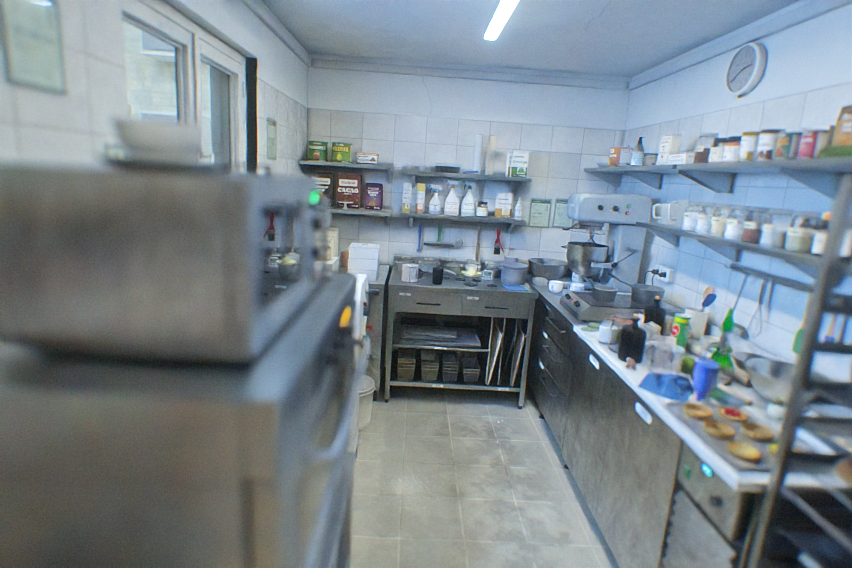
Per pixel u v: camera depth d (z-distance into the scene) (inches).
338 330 41.03
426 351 149.57
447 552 84.92
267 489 24.71
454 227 154.67
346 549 61.12
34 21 42.28
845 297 70.05
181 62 75.27
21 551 25.04
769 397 70.04
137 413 23.58
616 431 82.56
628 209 123.23
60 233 25.53
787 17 83.34
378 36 121.18
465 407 139.13
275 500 24.85
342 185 146.56
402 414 132.64
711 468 57.06
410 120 148.04
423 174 140.66
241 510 24.79
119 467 24.16
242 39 91.46
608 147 150.86
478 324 160.22
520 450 118.75
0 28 39.15
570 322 106.07
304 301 41.67
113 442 23.87
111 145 53.91
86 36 49.14
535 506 98.54
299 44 132.82
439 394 146.33
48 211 25.28
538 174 152.14
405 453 114.20
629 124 146.97
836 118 73.75
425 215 144.69
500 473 108.87
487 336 140.73
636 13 93.65
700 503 58.74
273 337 32.44
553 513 96.80
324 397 36.91
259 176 30.51
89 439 23.81
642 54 121.69
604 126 149.63
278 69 115.49
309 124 147.70
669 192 121.08
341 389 52.63
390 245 155.88
